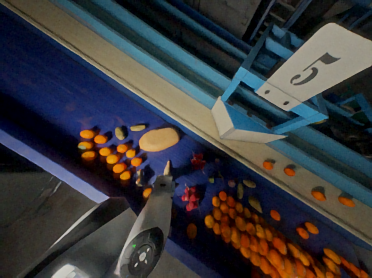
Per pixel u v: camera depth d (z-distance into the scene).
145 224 0.163
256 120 0.489
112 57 0.639
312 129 0.702
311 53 0.249
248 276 0.438
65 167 0.360
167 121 0.669
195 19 1.585
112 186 0.428
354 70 0.241
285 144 0.568
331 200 0.591
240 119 0.471
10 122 0.440
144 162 0.523
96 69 0.614
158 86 0.637
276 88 0.333
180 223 0.452
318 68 0.262
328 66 0.253
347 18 2.111
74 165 0.407
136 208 0.387
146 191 0.435
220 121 0.547
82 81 0.637
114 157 0.461
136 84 0.596
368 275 0.534
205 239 0.451
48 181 0.911
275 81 0.323
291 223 0.588
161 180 0.301
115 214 0.188
